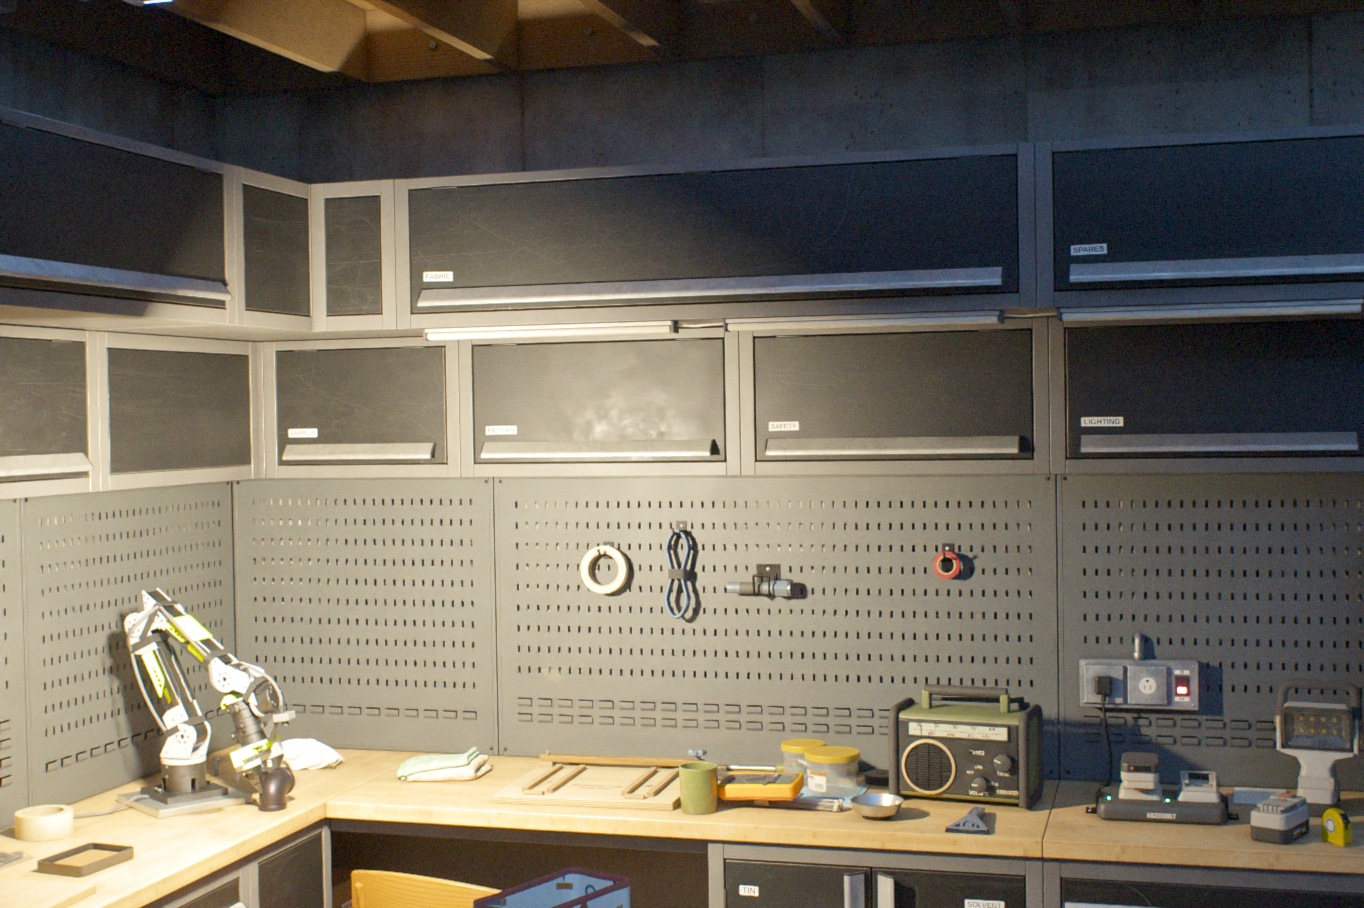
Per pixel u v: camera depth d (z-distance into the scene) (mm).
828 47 3878
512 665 4084
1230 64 3668
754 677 3917
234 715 3579
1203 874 3147
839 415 3651
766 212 3352
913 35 3819
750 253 3363
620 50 4013
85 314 2920
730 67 3981
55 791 3586
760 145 3965
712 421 3730
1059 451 3521
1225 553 3619
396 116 4223
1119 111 3736
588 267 3459
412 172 4214
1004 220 3223
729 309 3377
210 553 4187
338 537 4206
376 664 4273
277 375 4027
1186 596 3644
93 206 2893
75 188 2845
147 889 2999
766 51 3916
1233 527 3613
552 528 4047
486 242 3520
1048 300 3203
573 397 3819
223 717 4235
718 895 3411
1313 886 3093
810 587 3875
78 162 2853
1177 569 3648
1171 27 3701
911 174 3271
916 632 3809
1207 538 3629
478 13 3845
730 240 3374
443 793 3702
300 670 4244
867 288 3270
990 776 3470
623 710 4008
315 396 4000
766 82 3957
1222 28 3671
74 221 2841
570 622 4040
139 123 4047
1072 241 3189
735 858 3400
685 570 3908
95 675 3728
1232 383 3423
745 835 3380
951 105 3839
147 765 3915
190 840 3316
